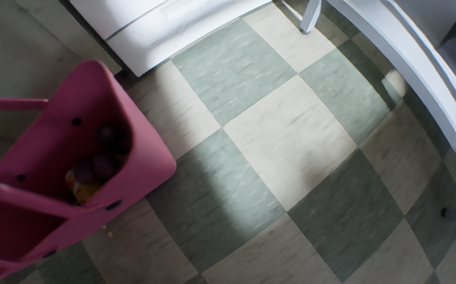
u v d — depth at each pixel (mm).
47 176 338
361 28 424
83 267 467
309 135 556
